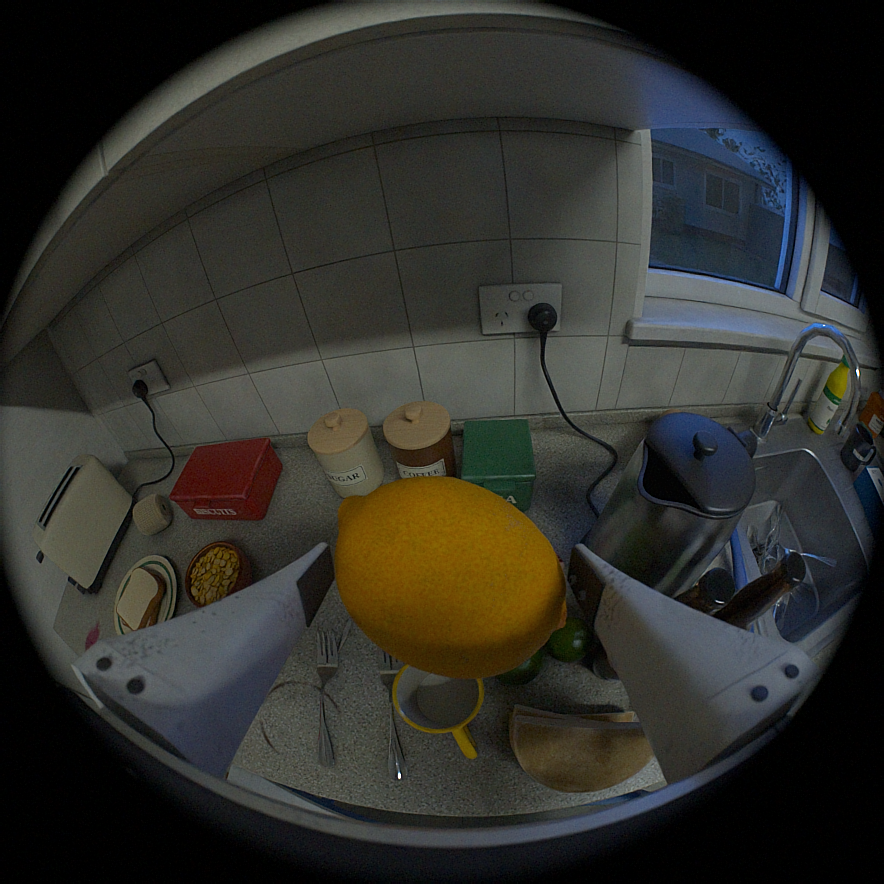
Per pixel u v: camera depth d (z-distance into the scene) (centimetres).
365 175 32.1
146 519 47.7
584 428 58.0
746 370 46.4
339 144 28.8
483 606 9.0
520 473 42.3
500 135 27.8
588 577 9.6
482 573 9.4
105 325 43.2
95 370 50.8
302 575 9.4
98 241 17.9
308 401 57.7
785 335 38.6
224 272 40.1
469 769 23.9
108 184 8.8
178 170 14.7
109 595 40.9
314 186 32.7
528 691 30.0
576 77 10.8
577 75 10.4
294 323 47.0
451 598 9.0
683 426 24.5
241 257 38.8
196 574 40.3
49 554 30.2
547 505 48.0
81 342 44.9
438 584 9.2
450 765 24.5
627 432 55.7
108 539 46.6
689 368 48.3
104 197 9.7
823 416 40.5
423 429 46.3
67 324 40.7
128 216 17.8
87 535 40.9
